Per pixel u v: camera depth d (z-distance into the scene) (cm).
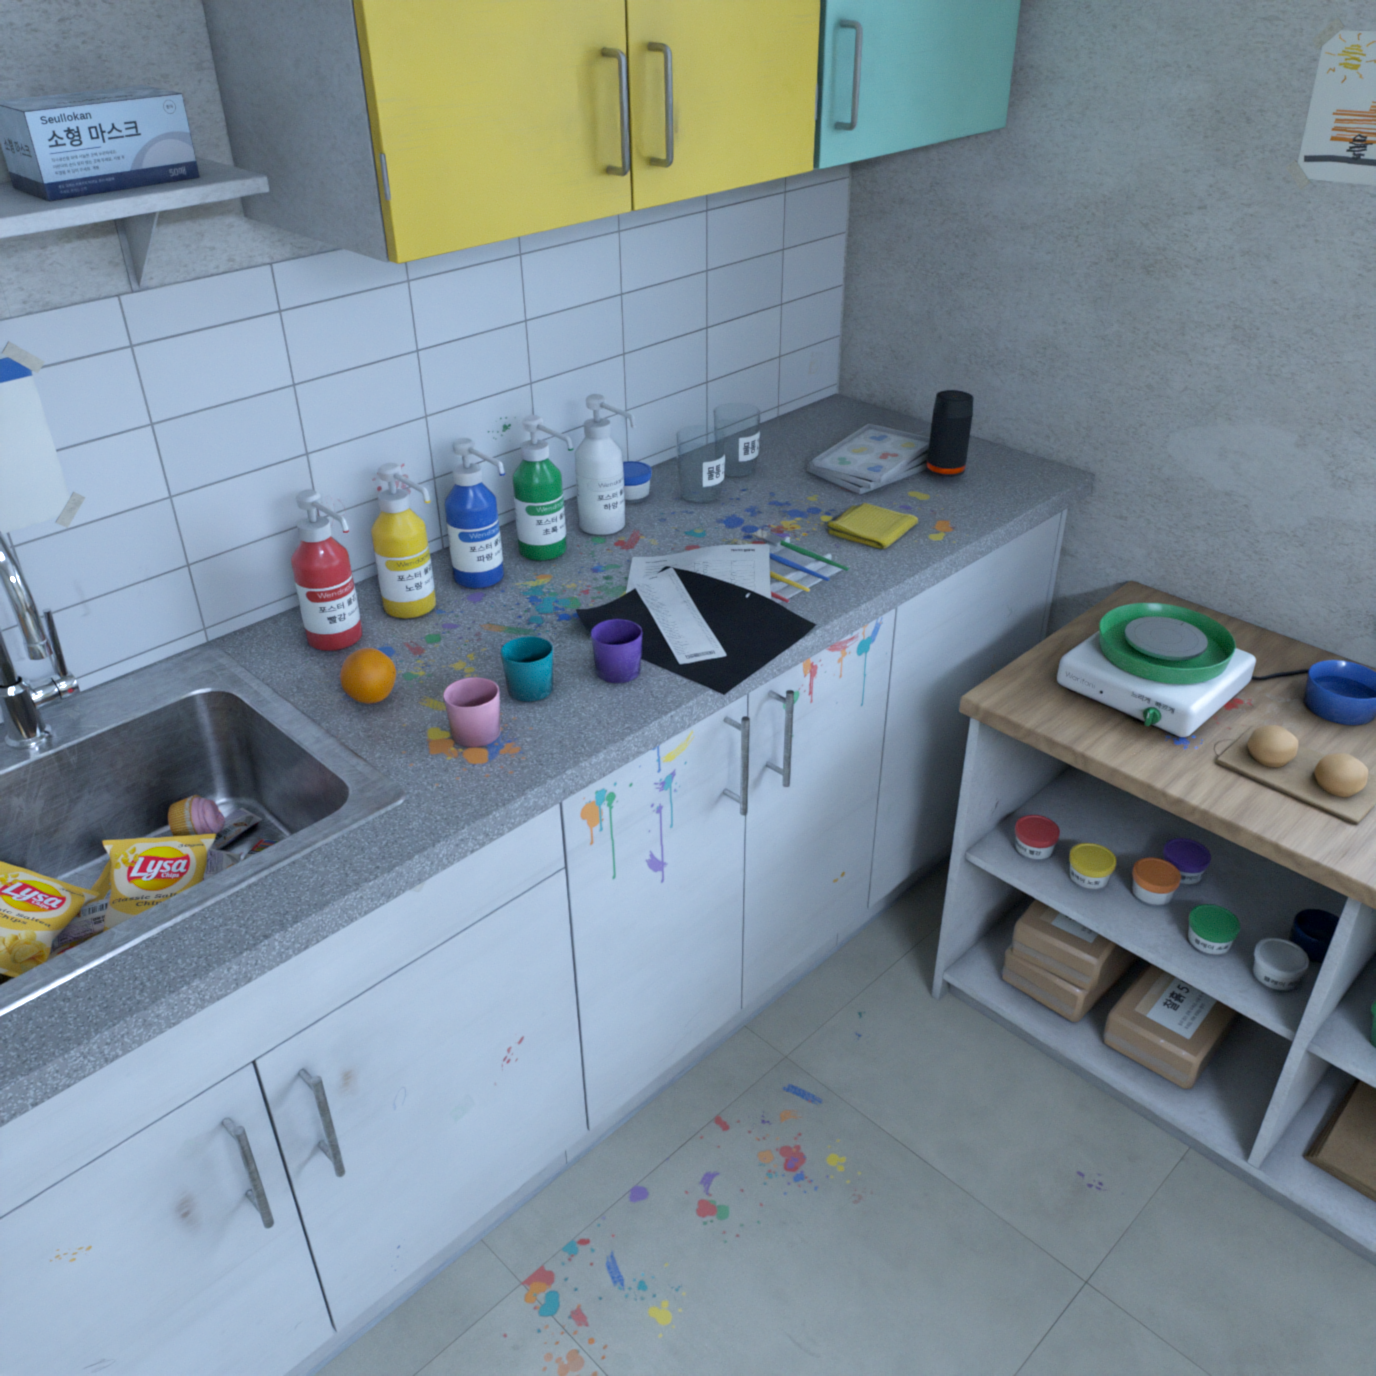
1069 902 202.0
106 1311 133.2
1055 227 208.1
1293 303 185.8
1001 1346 177.1
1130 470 215.8
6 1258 121.1
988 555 210.5
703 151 159.3
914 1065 219.1
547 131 141.4
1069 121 199.3
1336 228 177.7
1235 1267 186.8
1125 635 190.3
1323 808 167.6
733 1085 215.8
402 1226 165.3
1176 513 212.8
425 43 126.9
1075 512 227.0
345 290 167.5
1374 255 175.5
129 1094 124.1
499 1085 168.7
